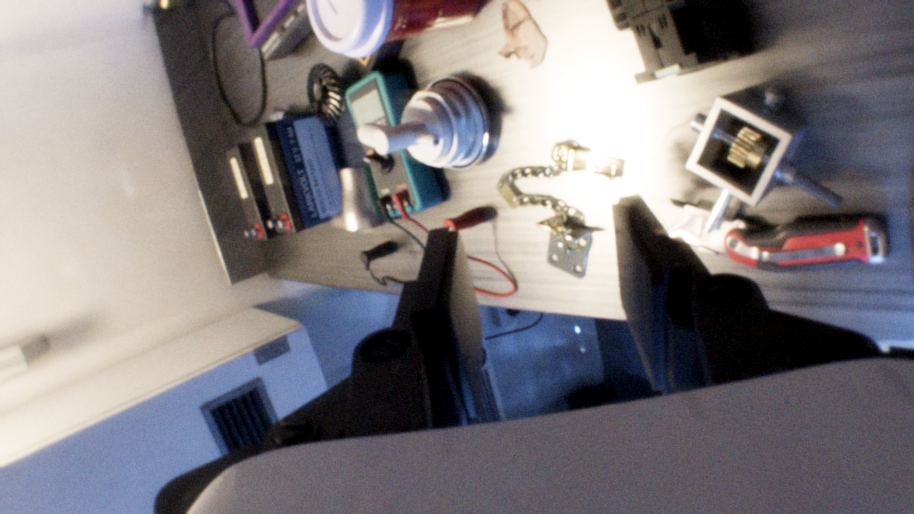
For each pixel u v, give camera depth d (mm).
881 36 243
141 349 925
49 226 819
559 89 426
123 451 656
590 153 422
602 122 408
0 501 537
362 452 59
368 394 80
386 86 541
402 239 670
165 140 961
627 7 273
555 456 52
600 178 427
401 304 115
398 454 58
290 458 61
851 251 280
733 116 319
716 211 340
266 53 699
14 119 773
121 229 906
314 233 857
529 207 496
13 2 664
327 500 52
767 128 271
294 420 83
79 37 840
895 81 246
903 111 248
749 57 307
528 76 445
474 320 127
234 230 1039
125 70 904
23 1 677
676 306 92
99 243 879
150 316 940
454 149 482
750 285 83
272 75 793
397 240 680
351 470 56
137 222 927
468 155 508
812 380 52
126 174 912
